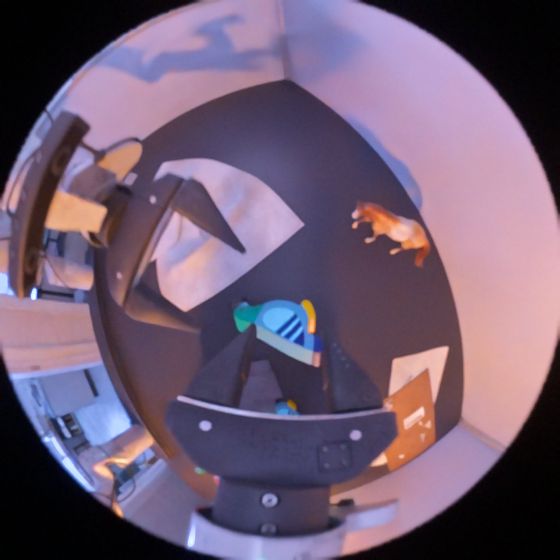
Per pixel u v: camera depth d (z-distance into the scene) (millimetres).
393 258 418
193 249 458
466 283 319
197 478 356
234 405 93
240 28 182
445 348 357
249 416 81
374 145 453
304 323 158
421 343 381
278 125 503
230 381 103
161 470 537
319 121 495
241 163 488
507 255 153
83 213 82
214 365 114
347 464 51
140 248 135
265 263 441
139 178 530
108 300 472
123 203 123
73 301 1339
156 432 390
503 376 142
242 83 538
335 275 425
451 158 215
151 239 144
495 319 211
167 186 131
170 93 424
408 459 302
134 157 120
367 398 86
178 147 530
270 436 70
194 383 98
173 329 439
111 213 115
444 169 255
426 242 306
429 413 334
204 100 562
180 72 333
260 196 463
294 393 396
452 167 227
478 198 194
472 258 276
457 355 356
